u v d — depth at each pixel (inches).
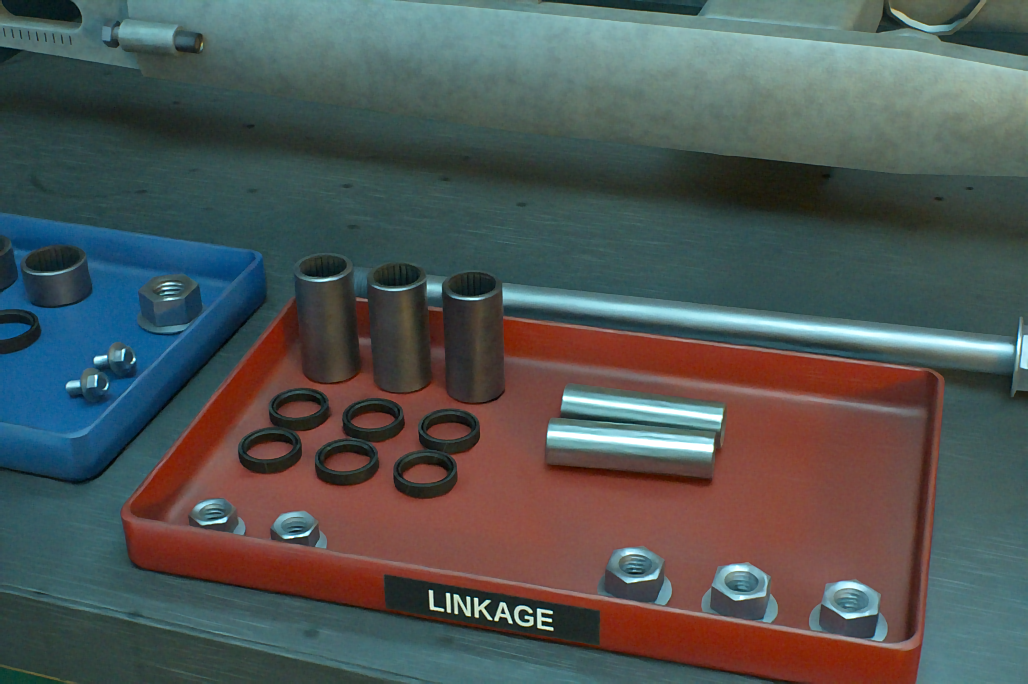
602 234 28.92
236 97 35.02
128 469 22.81
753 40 27.20
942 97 26.48
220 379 24.87
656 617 18.71
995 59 26.41
